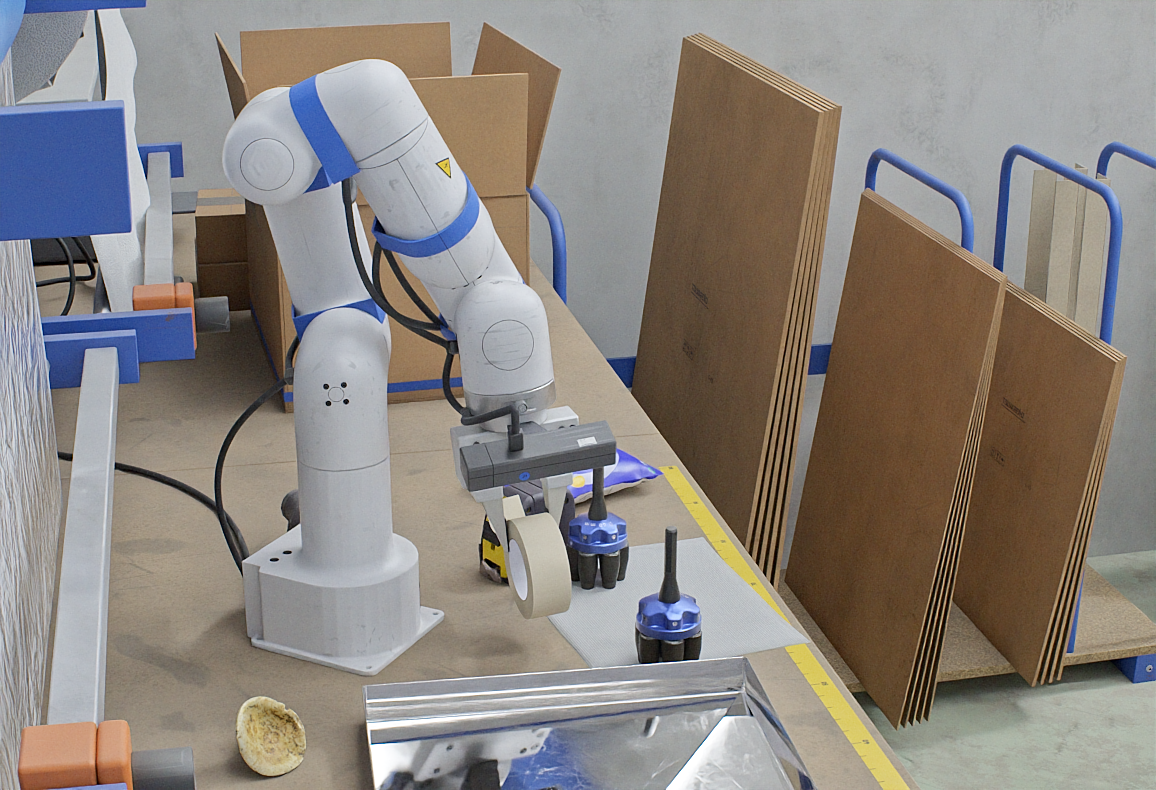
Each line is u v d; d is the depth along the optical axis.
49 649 1.559
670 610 1.503
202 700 1.479
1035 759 3.063
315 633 1.536
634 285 3.391
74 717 0.847
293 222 1.558
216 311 1.462
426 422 2.093
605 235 3.344
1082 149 3.496
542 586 1.509
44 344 1.364
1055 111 3.455
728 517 2.777
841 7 3.287
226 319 1.464
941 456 2.914
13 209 0.667
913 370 3.038
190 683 1.506
